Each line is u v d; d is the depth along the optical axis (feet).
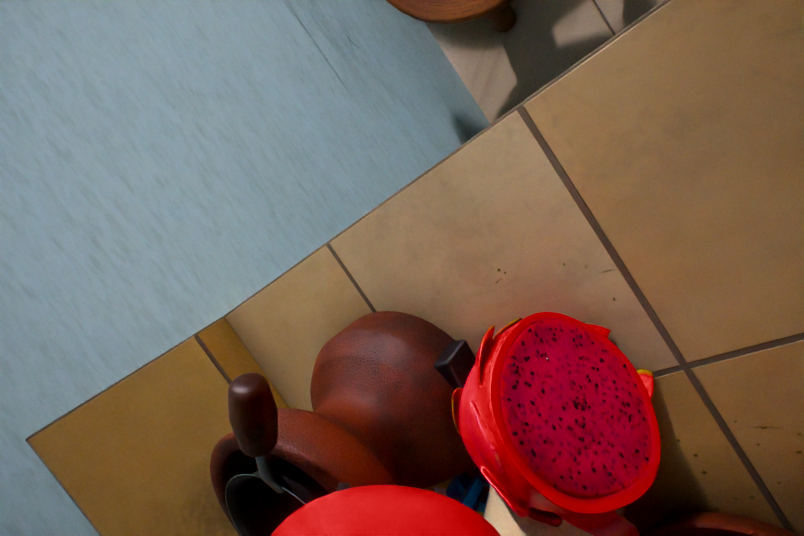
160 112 1.492
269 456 0.665
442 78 2.976
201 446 1.164
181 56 1.638
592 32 2.720
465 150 0.819
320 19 2.313
